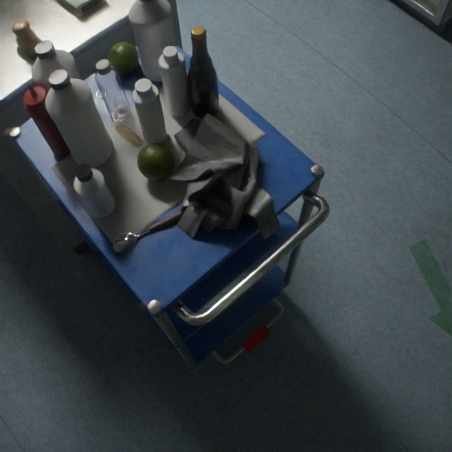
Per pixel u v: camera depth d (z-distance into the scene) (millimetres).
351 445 1534
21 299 1770
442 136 2004
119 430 1578
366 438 1541
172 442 1560
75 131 877
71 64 880
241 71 2161
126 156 1005
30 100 856
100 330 1719
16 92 1037
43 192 1387
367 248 1812
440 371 1617
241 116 1036
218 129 948
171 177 942
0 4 1157
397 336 1677
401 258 1792
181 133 992
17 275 1808
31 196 1359
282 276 1632
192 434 1569
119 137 1024
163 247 925
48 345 1699
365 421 1564
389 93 2098
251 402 1607
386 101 2080
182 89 958
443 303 1715
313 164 986
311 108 2070
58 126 873
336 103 2078
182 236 932
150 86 867
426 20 2262
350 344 1674
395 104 2073
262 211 903
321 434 1555
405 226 1843
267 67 2167
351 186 1916
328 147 1990
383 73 2146
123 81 1087
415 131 2015
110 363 1671
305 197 990
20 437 1566
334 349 1669
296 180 972
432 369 1622
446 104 2073
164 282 898
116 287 1781
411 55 2192
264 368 1652
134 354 1683
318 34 2248
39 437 1567
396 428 1548
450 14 2133
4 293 1780
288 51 2205
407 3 2203
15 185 1275
